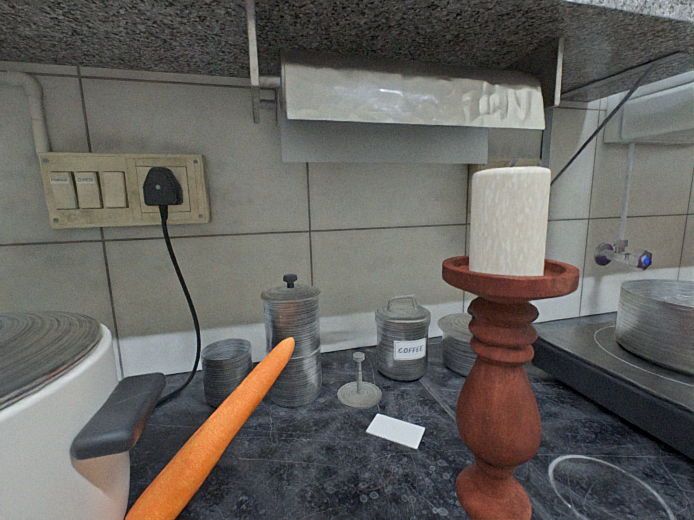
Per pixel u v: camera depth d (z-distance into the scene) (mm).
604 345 448
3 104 413
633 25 354
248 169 500
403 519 273
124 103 446
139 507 252
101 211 433
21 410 169
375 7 311
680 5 343
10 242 436
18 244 439
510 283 157
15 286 445
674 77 546
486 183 172
